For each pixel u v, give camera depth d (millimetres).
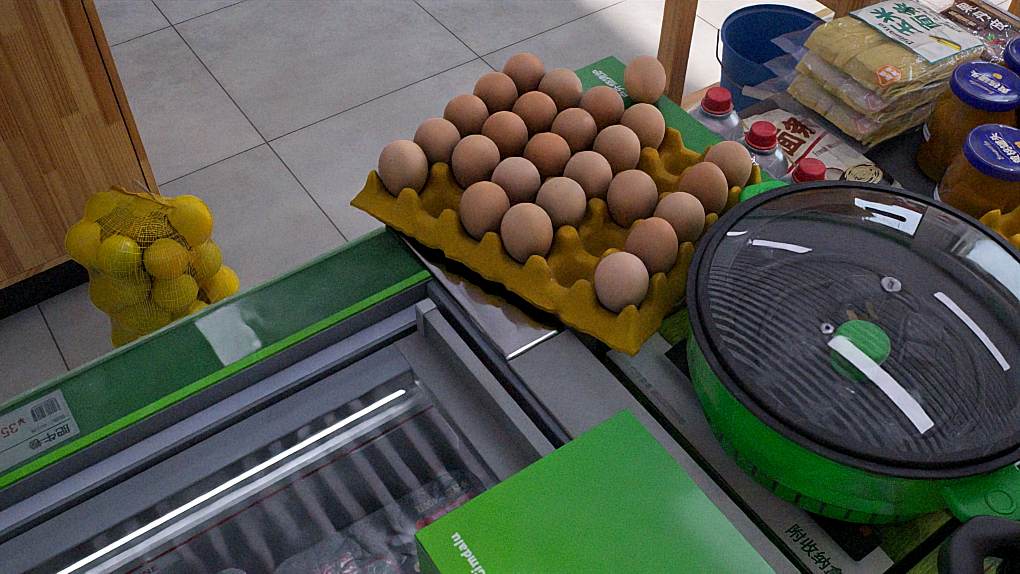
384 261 853
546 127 902
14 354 1825
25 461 709
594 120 909
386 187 859
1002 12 1424
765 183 853
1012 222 1035
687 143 963
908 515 720
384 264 850
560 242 807
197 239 1554
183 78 2415
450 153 867
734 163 850
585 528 467
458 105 885
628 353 761
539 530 467
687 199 801
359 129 2280
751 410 663
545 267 782
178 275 1530
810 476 676
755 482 758
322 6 2637
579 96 932
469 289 819
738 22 1886
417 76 2422
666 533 465
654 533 465
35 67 1595
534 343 781
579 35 2547
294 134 2267
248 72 2432
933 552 717
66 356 1823
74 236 1501
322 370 791
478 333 795
